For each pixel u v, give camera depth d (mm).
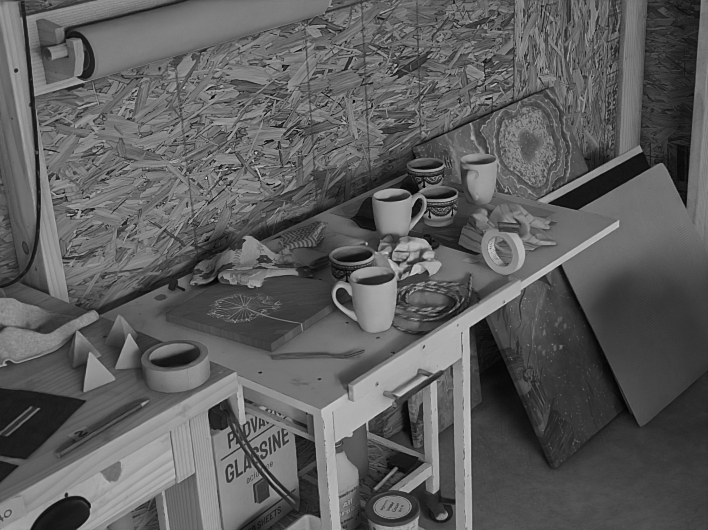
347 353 2010
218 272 2271
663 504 2844
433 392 2666
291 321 2096
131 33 2028
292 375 1948
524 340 3031
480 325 3406
